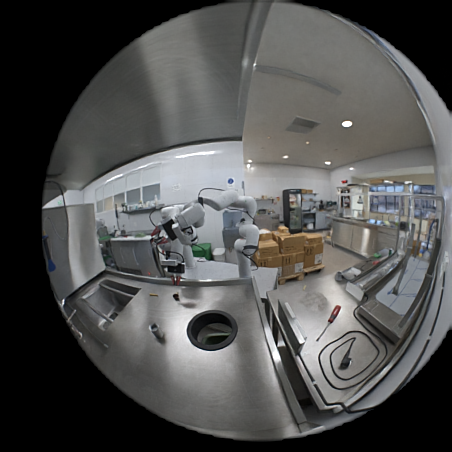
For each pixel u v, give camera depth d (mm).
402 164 1787
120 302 412
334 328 322
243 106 215
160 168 2053
